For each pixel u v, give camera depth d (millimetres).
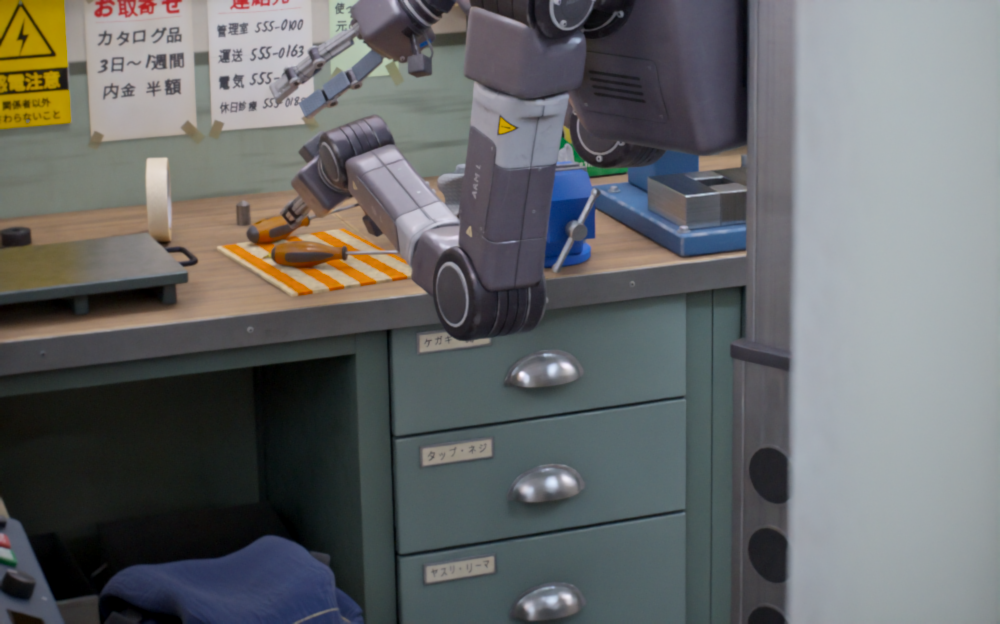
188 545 3080
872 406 116
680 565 2911
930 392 111
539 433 2796
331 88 2886
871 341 116
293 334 2629
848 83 553
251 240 2876
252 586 2449
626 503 2862
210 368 2634
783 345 2252
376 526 2754
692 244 2822
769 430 2264
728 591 2963
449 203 3061
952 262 108
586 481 2834
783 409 2247
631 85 2238
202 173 3154
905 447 114
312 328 2637
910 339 112
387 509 2755
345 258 2768
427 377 2725
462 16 3252
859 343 117
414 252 2363
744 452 2293
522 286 2259
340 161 2487
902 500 114
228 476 3258
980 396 108
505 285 2247
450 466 2760
